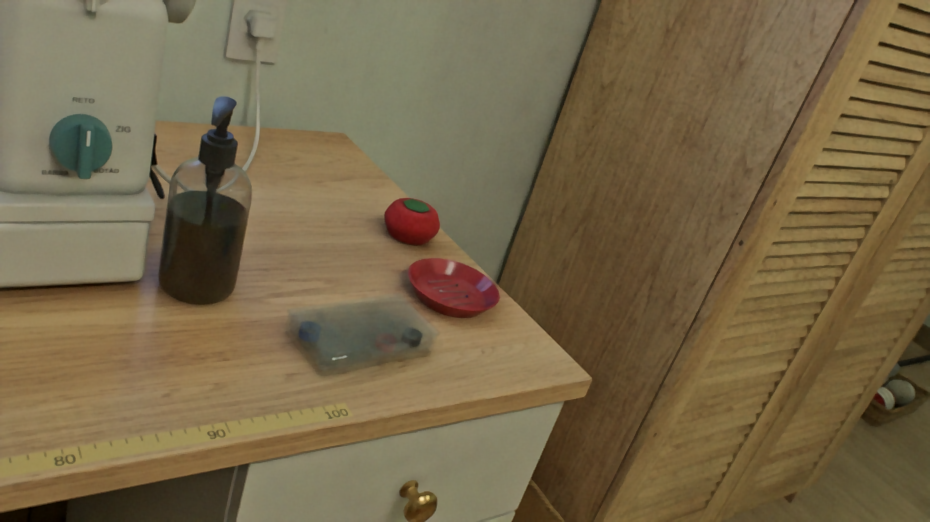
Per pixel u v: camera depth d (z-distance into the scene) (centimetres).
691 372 125.7
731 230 114.9
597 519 139.2
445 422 67.8
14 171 58.7
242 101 111.6
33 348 58.1
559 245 144.7
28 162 58.8
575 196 140.9
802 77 105.2
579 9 135.5
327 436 60.5
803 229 122.2
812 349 147.2
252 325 68.5
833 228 127.5
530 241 151.3
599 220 136.3
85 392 55.7
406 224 89.1
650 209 127.0
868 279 143.7
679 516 157.2
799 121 105.9
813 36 103.8
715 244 117.2
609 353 135.4
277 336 68.1
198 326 66.2
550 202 146.4
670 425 132.0
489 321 80.9
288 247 82.4
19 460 49.0
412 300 80.2
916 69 113.3
